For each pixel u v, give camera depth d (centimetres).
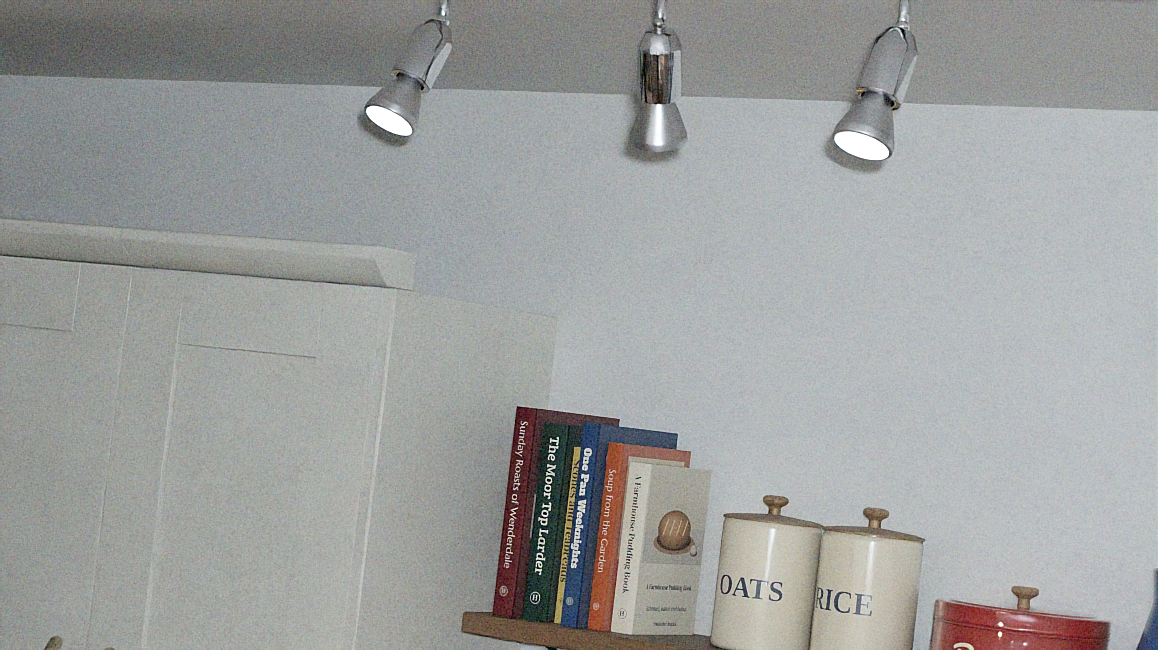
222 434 322.9
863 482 314.9
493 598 333.3
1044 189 305.9
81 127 389.9
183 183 378.0
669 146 226.1
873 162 318.3
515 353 333.4
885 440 313.9
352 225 360.6
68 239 335.7
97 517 331.7
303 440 316.0
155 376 328.7
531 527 318.2
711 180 330.4
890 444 313.4
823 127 322.5
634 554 312.0
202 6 304.1
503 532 317.9
